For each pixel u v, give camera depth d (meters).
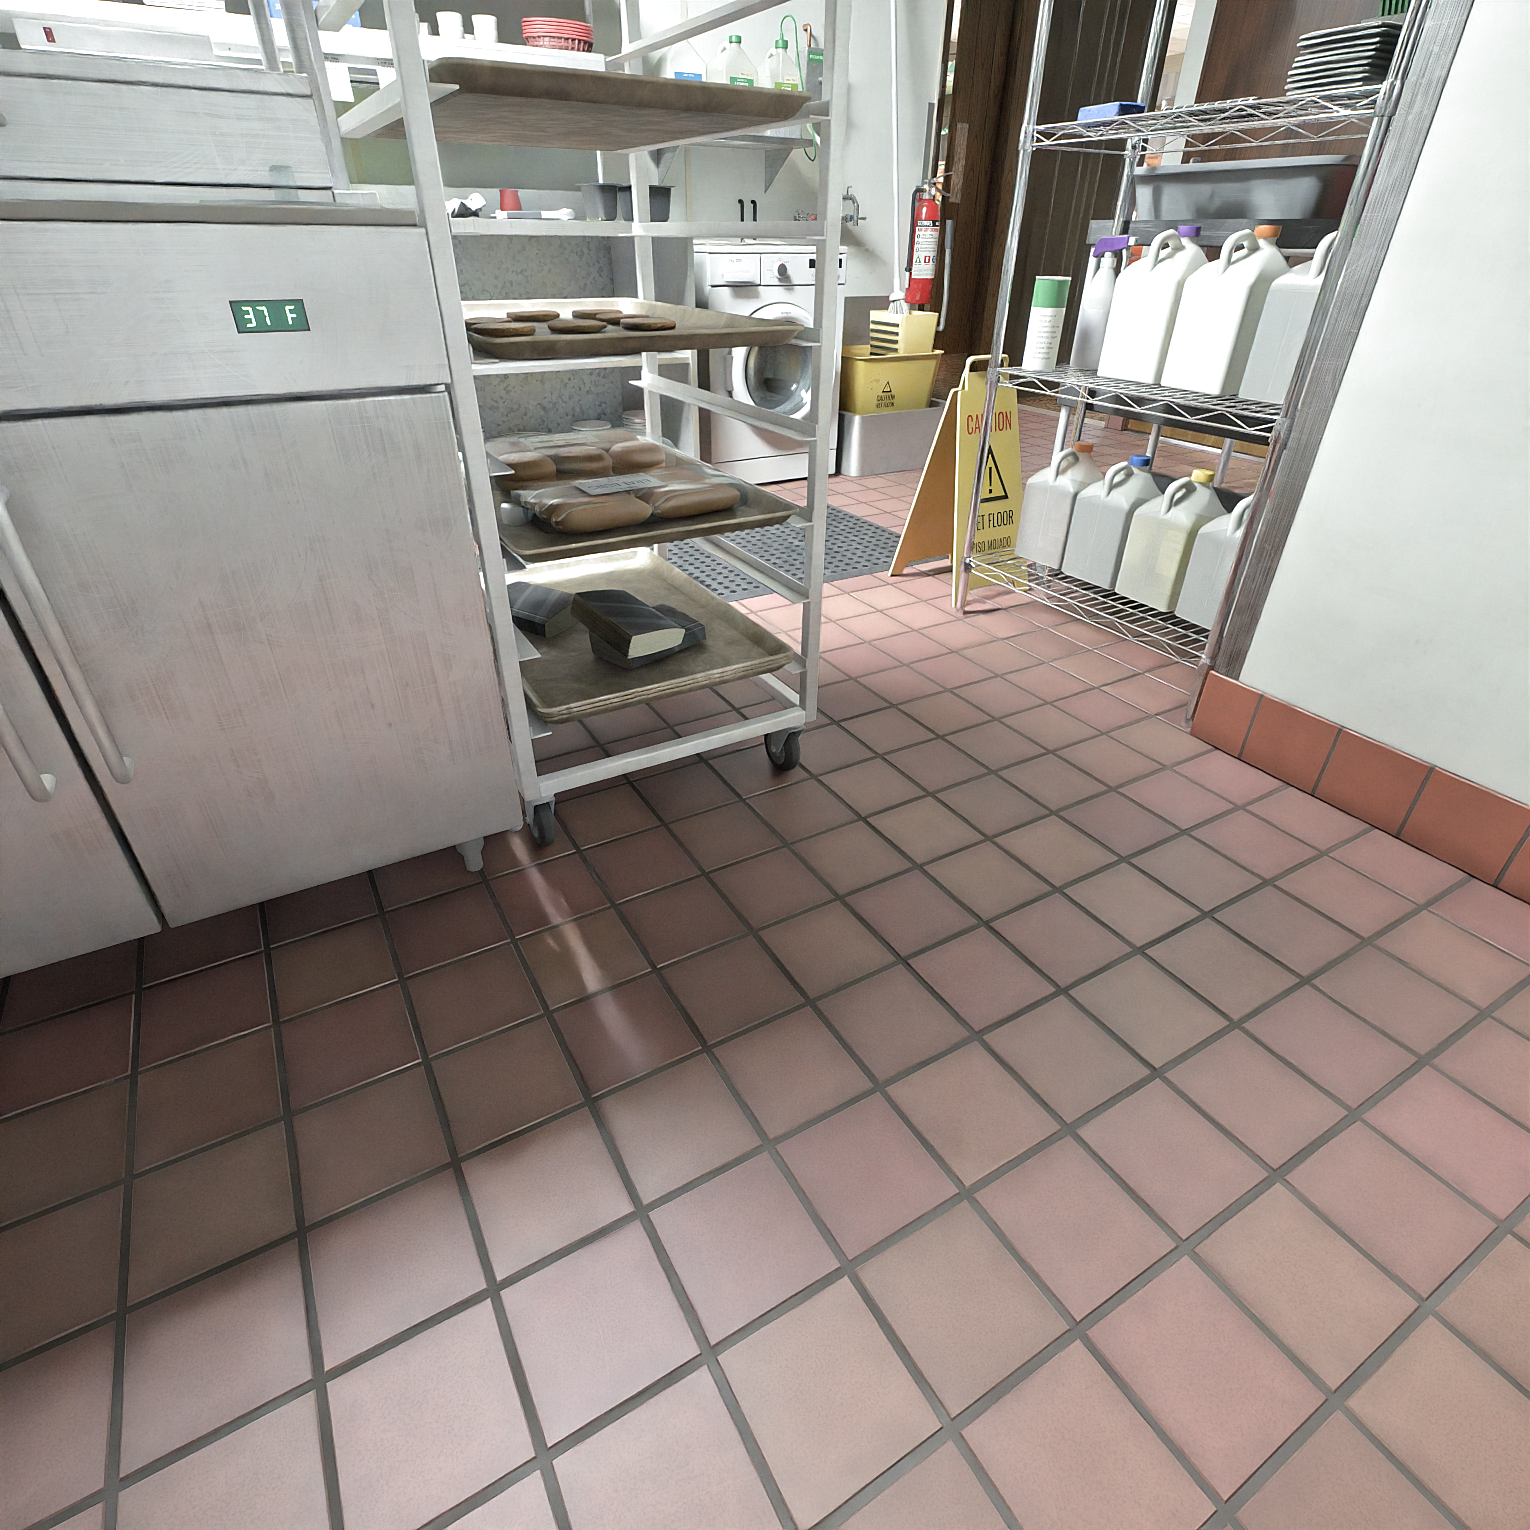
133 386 0.792
